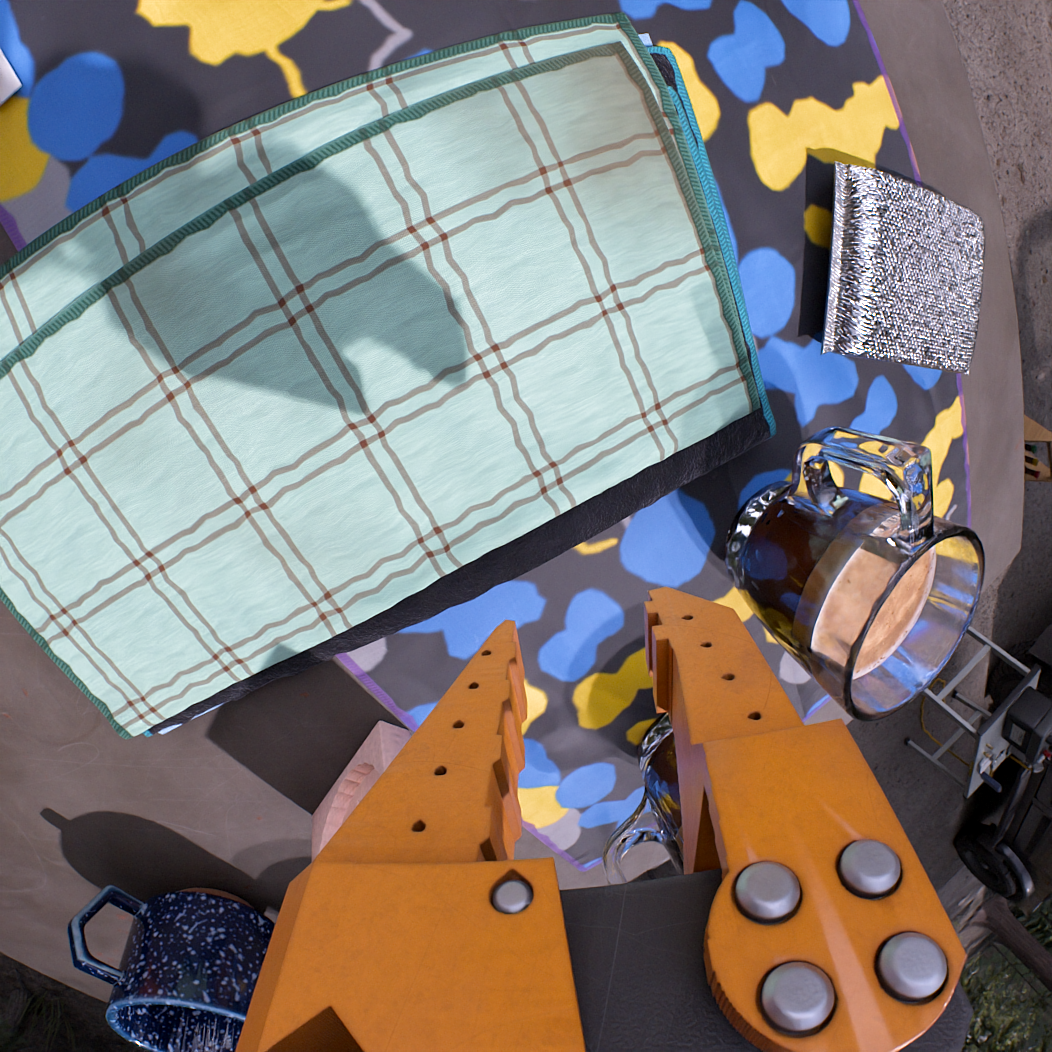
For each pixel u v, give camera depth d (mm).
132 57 108
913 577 181
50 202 116
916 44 172
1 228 113
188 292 133
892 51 171
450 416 169
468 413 170
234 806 210
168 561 158
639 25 145
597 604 224
